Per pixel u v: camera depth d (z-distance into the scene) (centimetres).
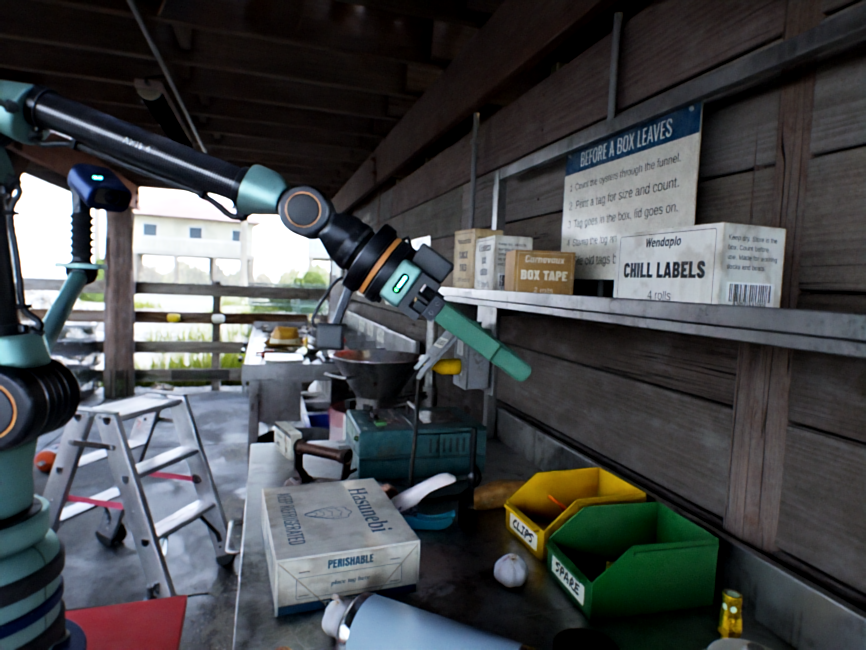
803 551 76.5
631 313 64.8
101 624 66.4
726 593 72.9
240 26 199.6
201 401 585.6
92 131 47.9
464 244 147.4
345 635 61.4
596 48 127.6
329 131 331.9
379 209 370.8
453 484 126.5
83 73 254.4
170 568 253.3
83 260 90.5
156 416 261.8
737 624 71.8
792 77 78.9
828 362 73.6
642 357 109.9
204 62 233.1
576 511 93.6
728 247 63.7
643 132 101.6
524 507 105.9
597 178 115.5
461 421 135.7
